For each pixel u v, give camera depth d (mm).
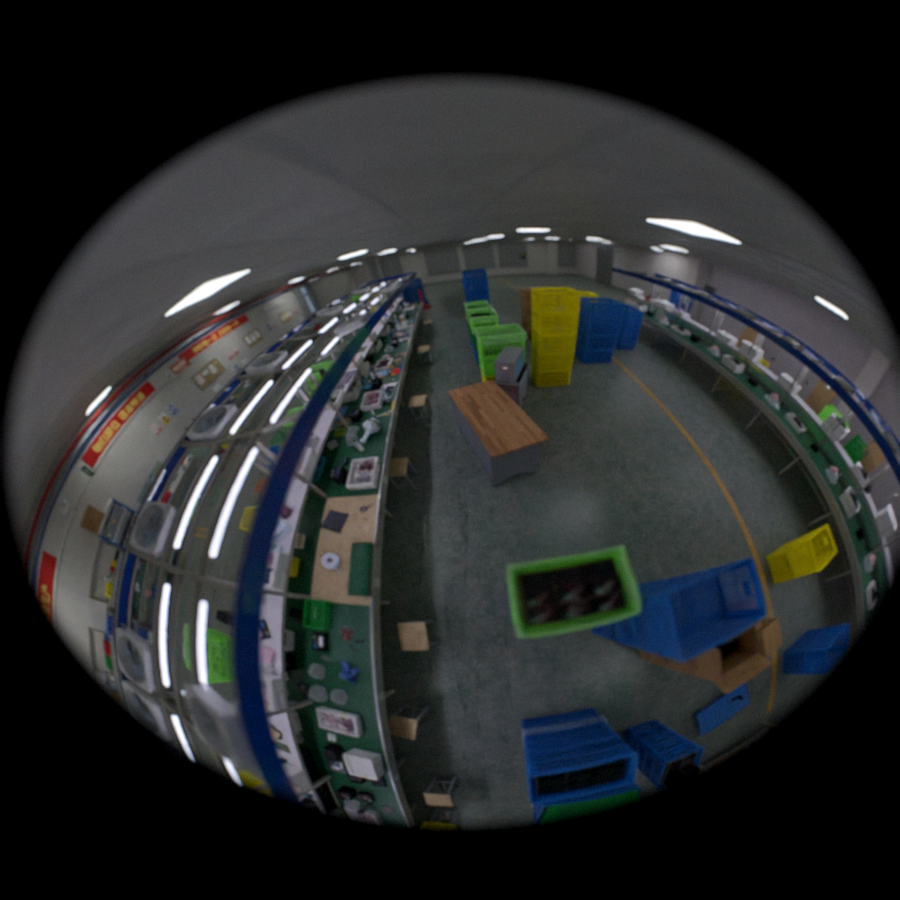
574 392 4100
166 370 3004
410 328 5475
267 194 217
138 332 683
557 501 2802
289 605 1612
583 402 3896
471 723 1156
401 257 12367
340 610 1589
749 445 2709
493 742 932
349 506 2296
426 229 2084
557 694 1300
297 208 405
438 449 3617
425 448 3665
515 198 808
